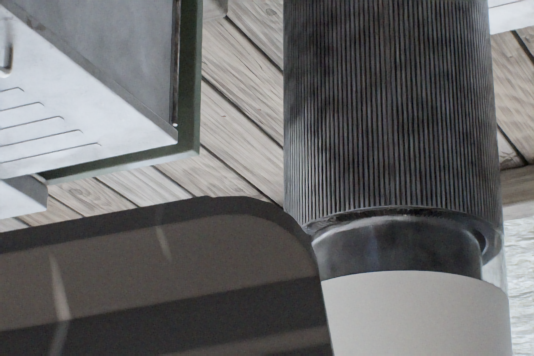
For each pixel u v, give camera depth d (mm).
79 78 1743
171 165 3087
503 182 3087
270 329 100
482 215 1494
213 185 3188
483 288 1458
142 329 104
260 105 2821
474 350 1420
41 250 107
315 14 1589
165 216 109
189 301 108
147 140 1906
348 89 1526
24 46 1669
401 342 1402
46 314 109
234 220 107
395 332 1406
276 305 104
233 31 2549
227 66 2671
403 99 1508
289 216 112
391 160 1480
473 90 1554
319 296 104
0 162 1972
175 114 1928
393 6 1562
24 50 1677
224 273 108
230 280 108
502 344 1458
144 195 3240
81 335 105
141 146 1924
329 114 1529
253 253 108
